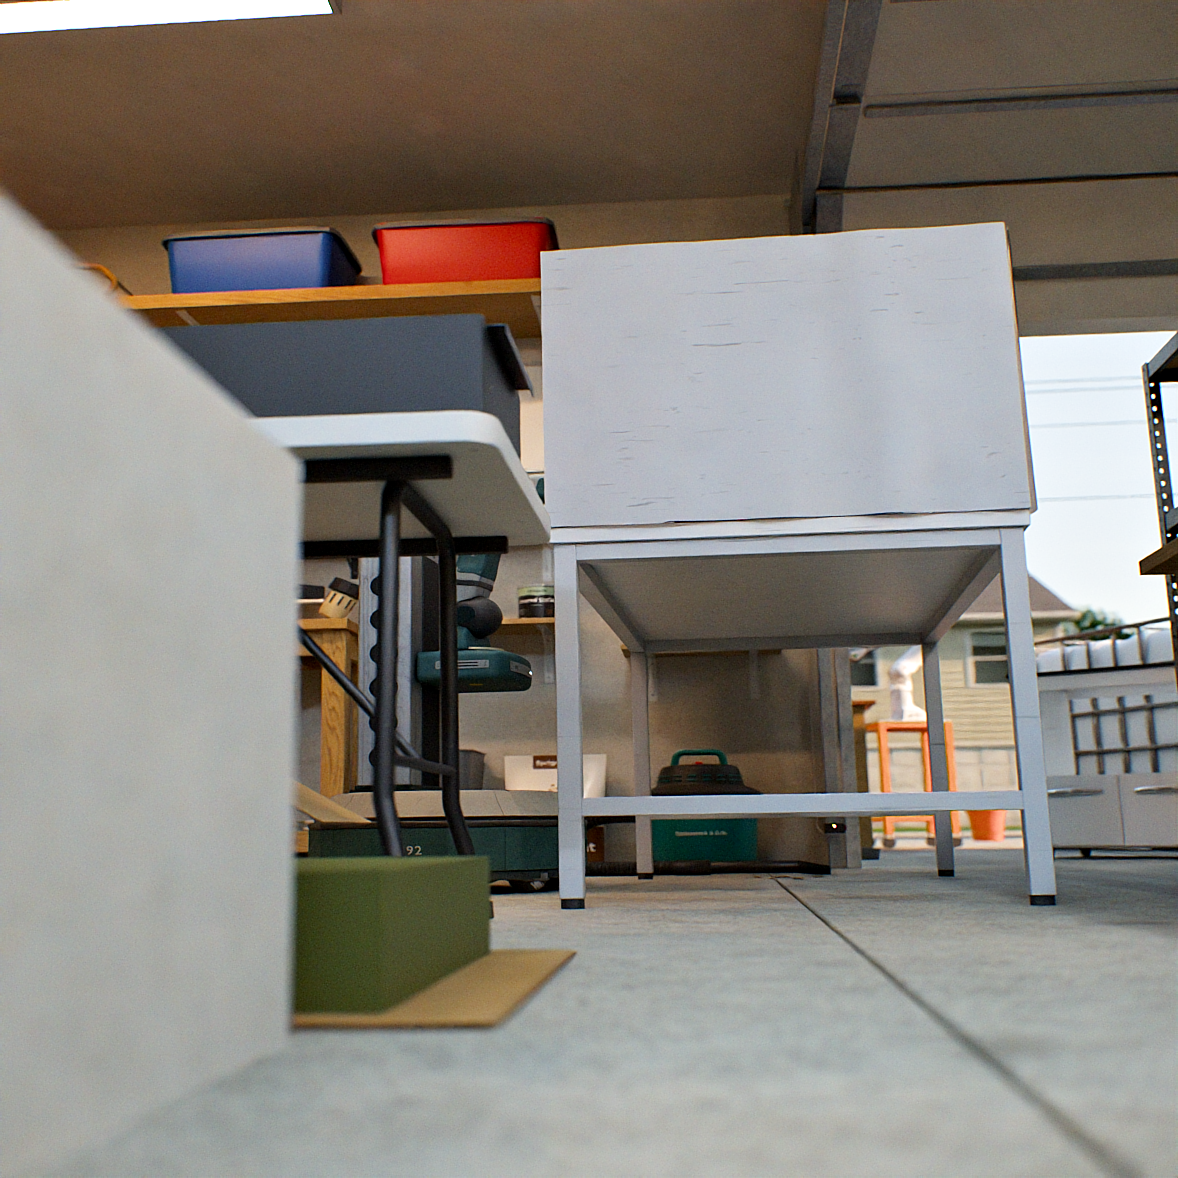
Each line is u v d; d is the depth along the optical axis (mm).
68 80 3917
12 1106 530
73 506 604
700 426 2383
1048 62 3506
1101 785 4798
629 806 2281
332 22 3654
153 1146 582
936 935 1627
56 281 596
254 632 839
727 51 3816
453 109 4103
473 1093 691
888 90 3630
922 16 3300
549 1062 780
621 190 4638
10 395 552
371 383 1643
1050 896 2174
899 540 2319
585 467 2392
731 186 4620
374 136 4256
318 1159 555
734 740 4313
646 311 2434
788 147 4359
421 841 2763
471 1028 904
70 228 4872
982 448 2317
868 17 3296
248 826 814
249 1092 701
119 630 646
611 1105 663
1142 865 4041
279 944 862
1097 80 3595
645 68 3895
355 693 1859
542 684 4400
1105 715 6203
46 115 4106
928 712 3510
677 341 2418
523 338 4654
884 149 3946
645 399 2399
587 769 4263
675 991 1109
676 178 4557
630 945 1548
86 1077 592
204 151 4335
